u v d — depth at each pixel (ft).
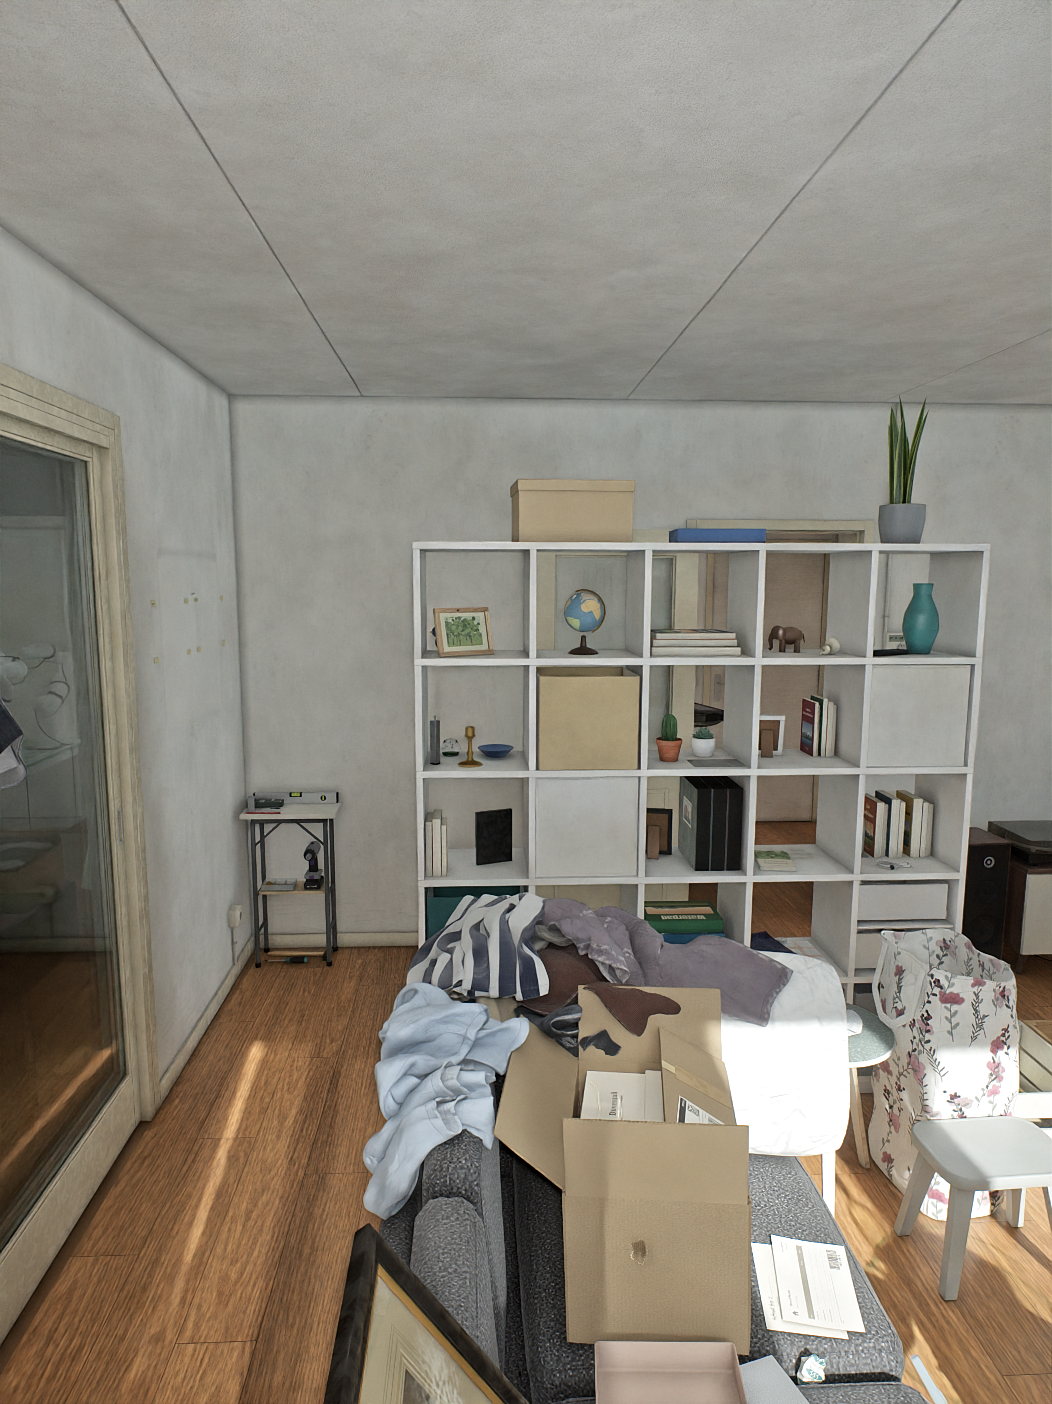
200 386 11.898
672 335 9.952
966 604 9.912
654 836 10.584
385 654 13.940
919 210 6.555
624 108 5.139
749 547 9.443
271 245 7.274
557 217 6.696
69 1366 6.811
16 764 5.159
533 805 9.728
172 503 10.777
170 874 10.644
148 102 5.084
